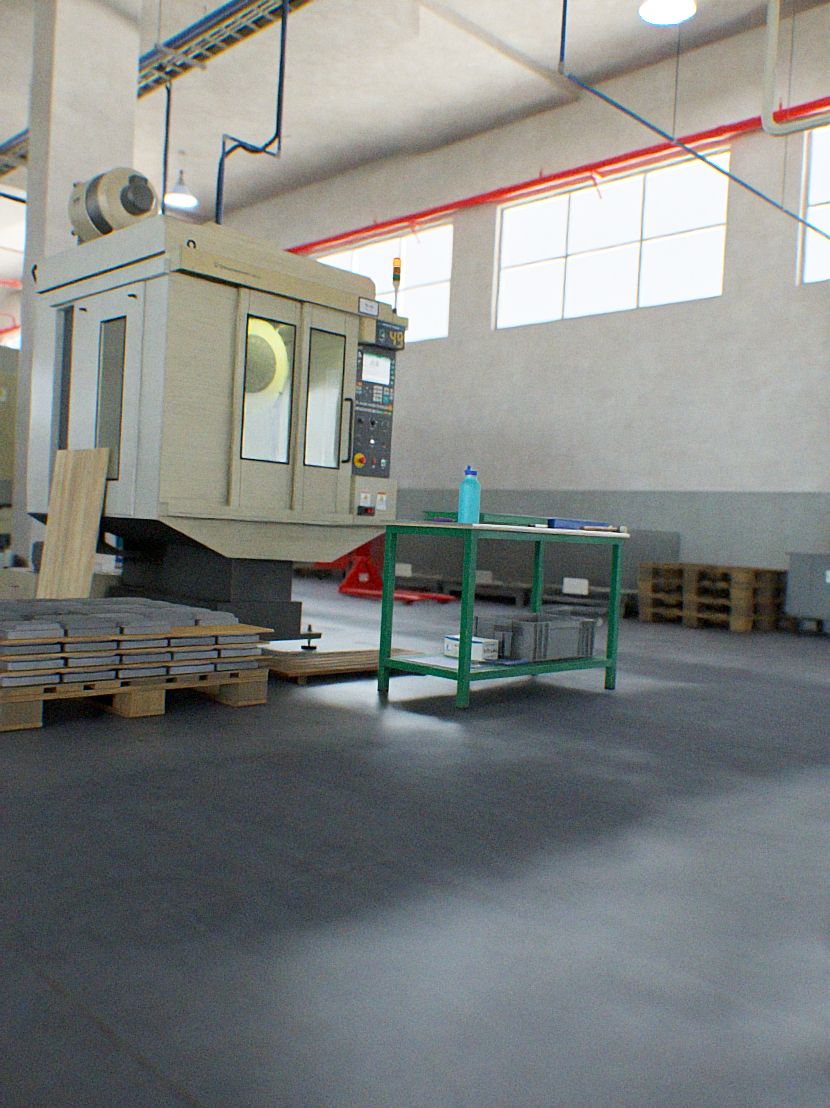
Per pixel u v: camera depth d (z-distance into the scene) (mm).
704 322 10283
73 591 5273
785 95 9710
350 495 5705
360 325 5680
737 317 10017
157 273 4870
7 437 8748
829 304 9342
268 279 5156
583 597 10043
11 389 8751
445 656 4627
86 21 8517
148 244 5014
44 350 5887
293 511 5362
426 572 12193
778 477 9661
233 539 5197
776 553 9656
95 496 5227
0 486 9159
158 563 5976
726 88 10170
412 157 13552
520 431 12039
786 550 9584
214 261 4917
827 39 9421
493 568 11994
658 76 10760
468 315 12716
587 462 11309
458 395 12808
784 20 9737
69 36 8416
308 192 15222
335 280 5679
